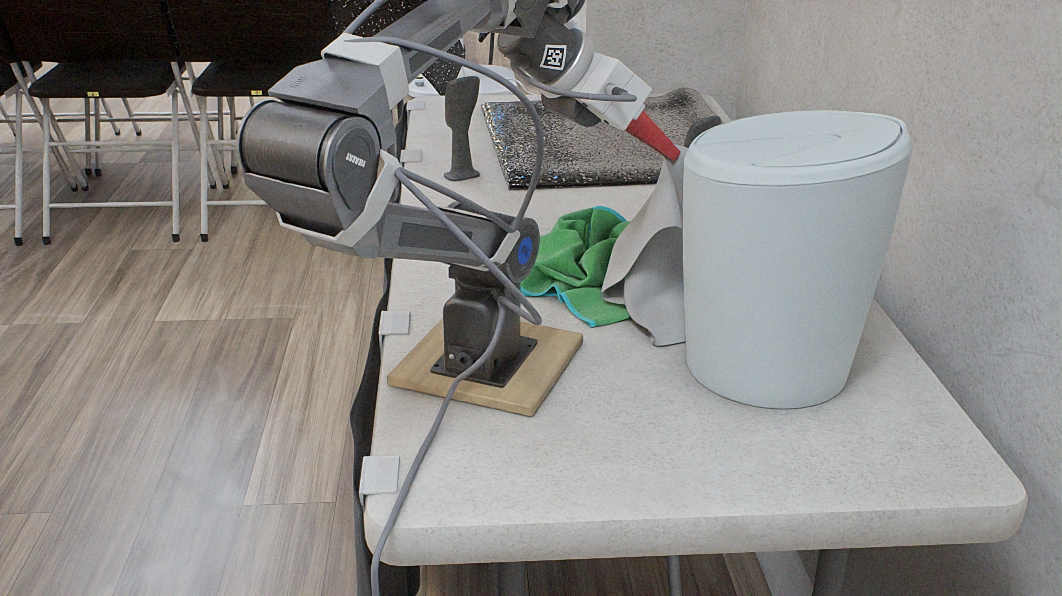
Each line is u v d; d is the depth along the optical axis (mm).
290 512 1976
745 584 1812
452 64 3041
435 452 903
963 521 848
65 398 2324
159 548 1882
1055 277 935
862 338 1091
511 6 860
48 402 2309
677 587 1077
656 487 862
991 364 1052
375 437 925
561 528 824
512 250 935
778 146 900
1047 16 938
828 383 965
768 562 1801
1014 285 1005
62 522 1944
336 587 1796
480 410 963
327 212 709
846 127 933
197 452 2146
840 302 910
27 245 3060
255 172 719
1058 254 930
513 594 963
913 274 1228
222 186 3503
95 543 1892
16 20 2877
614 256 1146
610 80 929
